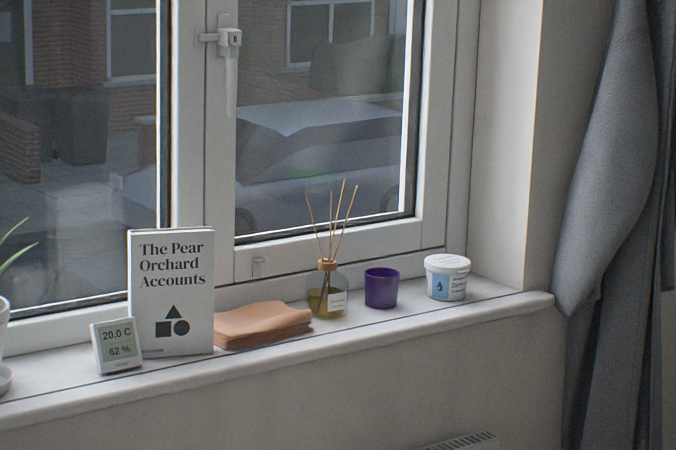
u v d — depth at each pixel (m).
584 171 2.512
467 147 2.637
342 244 2.517
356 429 2.427
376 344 2.341
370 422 2.442
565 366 2.680
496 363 2.591
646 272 2.549
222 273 2.380
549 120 2.526
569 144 2.570
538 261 2.594
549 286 2.603
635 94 2.456
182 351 2.211
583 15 2.514
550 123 2.529
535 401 2.678
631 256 2.550
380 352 2.418
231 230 2.370
